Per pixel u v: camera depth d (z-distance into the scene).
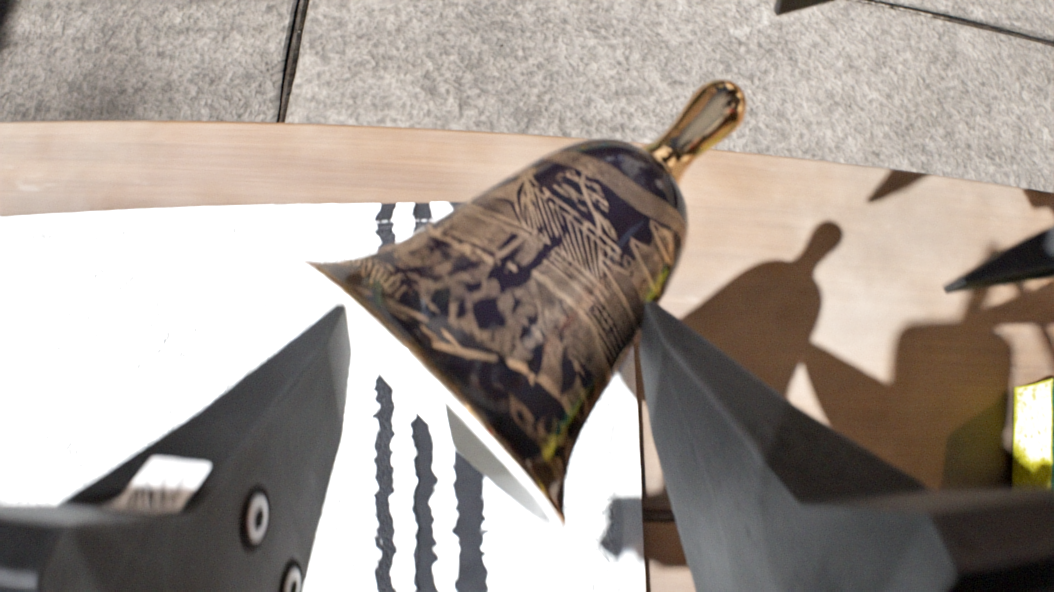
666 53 1.128
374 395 0.255
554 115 1.095
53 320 0.256
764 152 1.095
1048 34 1.187
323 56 1.104
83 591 0.052
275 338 0.258
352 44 1.110
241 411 0.091
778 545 0.078
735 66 1.127
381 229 0.269
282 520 0.096
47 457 0.245
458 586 0.242
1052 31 1.190
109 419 0.249
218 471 0.079
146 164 0.276
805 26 1.153
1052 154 1.125
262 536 0.089
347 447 0.251
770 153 1.095
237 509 0.082
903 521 0.056
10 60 1.091
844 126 1.112
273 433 0.092
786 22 1.152
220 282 0.262
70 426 0.248
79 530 0.053
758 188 0.282
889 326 0.272
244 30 1.112
